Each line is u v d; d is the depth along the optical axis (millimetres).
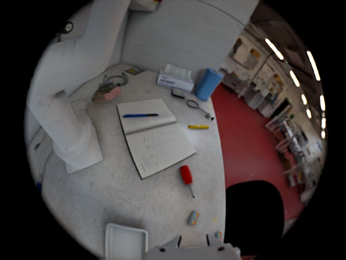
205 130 466
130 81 507
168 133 361
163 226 179
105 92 323
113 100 379
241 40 2694
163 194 239
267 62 3140
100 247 74
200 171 324
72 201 119
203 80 567
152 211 199
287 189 1690
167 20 400
